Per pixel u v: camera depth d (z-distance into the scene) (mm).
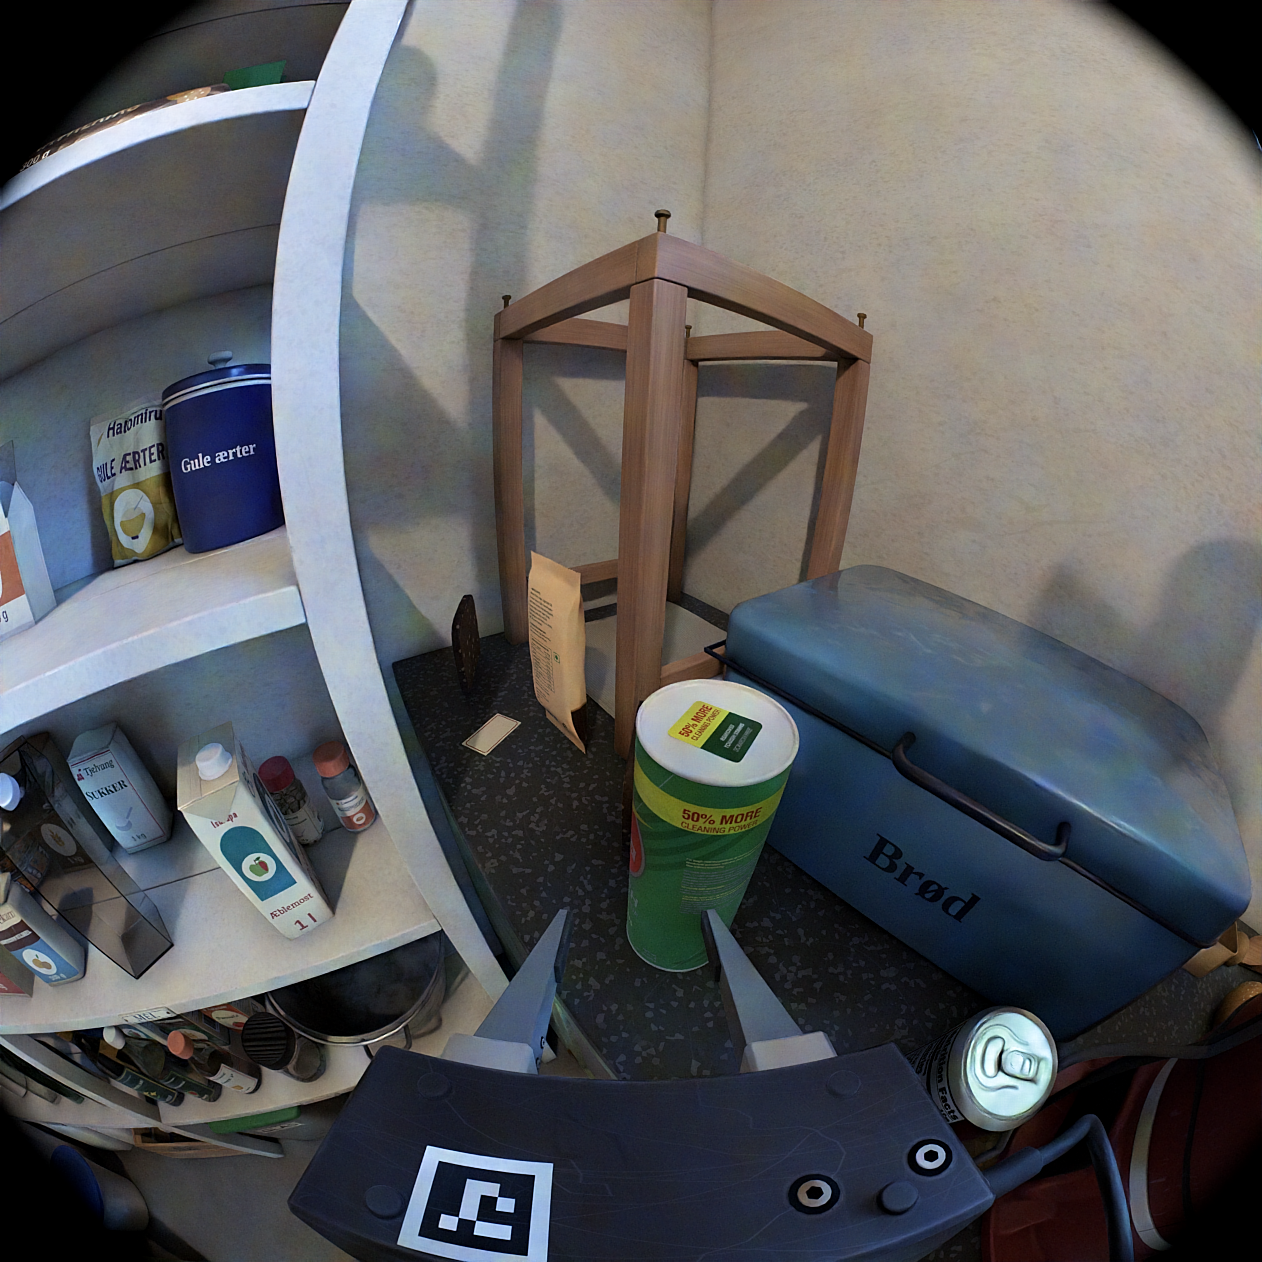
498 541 530
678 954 219
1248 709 154
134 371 183
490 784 367
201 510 228
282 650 428
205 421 200
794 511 571
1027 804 161
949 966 207
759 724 180
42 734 174
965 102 144
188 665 345
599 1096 53
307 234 103
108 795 233
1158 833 109
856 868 259
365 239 283
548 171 345
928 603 347
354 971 527
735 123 363
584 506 625
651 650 353
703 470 680
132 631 126
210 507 231
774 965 236
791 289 278
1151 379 177
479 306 405
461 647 450
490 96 237
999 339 289
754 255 465
